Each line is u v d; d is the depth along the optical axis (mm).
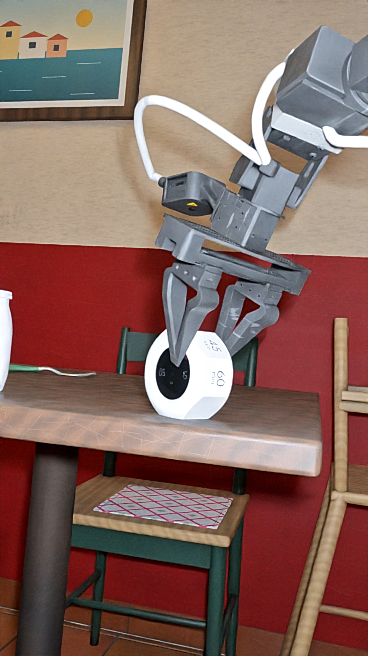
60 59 1814
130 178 1763
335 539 1130
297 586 1576
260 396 902
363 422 1561
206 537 1144
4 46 1865
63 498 857
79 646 1589
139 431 471
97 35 1788
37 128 1849
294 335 1618
